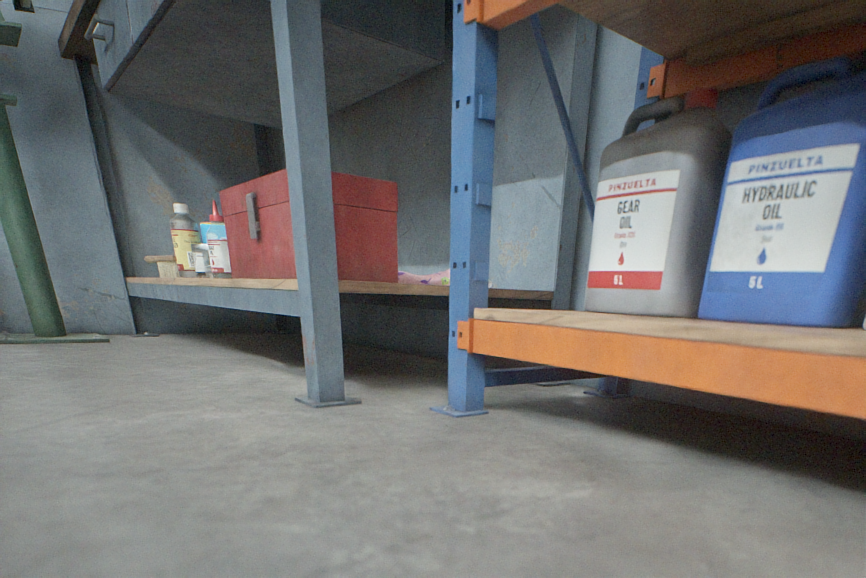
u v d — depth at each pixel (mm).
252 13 1054
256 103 1576
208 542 443
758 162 678
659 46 867
